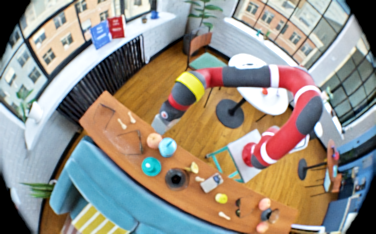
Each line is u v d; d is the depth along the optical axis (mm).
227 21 1430
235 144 922
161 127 480
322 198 1297
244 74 407
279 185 1382
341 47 516
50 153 764
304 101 247
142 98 1582
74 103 898
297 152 1678
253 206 603
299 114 263
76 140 1173
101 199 410
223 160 1434
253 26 1479
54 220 507
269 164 459
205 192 607
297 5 713
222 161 1427
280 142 356
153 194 656
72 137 1088
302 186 1407
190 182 628
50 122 695
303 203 1255
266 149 441
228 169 1396
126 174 670
